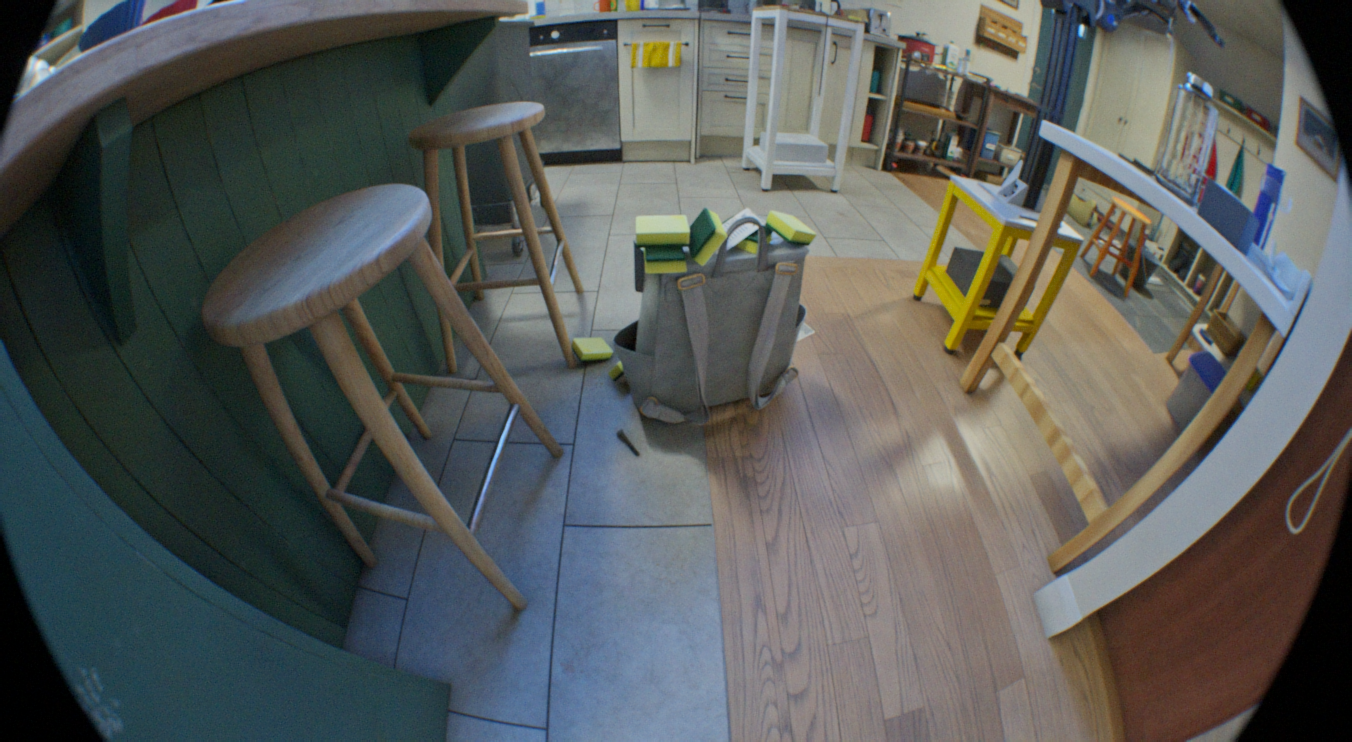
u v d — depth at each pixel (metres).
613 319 1.269
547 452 0.905
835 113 2.309
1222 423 0.732
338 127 0.595
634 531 0.767
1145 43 1.335
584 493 0.829
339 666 0.278
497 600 0.640
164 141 0.217
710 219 0.712
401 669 0.500
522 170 1.538
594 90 2.094
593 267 1.496
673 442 0.933
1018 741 0.331
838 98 2.243
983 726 0.386
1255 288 0.164
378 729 0.287
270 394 0.391
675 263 0.698
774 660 0.568
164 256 0.256
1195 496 0.244
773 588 0.673
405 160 0.864
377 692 0.321
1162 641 0.248
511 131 0.767
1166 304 1.497
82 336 0.123
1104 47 1.849
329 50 0.506
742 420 0.981
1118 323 1.306
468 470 0.855
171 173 0.244
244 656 0.158
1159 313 1.404
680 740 0.464
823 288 1.411
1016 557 0.643
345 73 0.574
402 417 0.886
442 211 1.090
